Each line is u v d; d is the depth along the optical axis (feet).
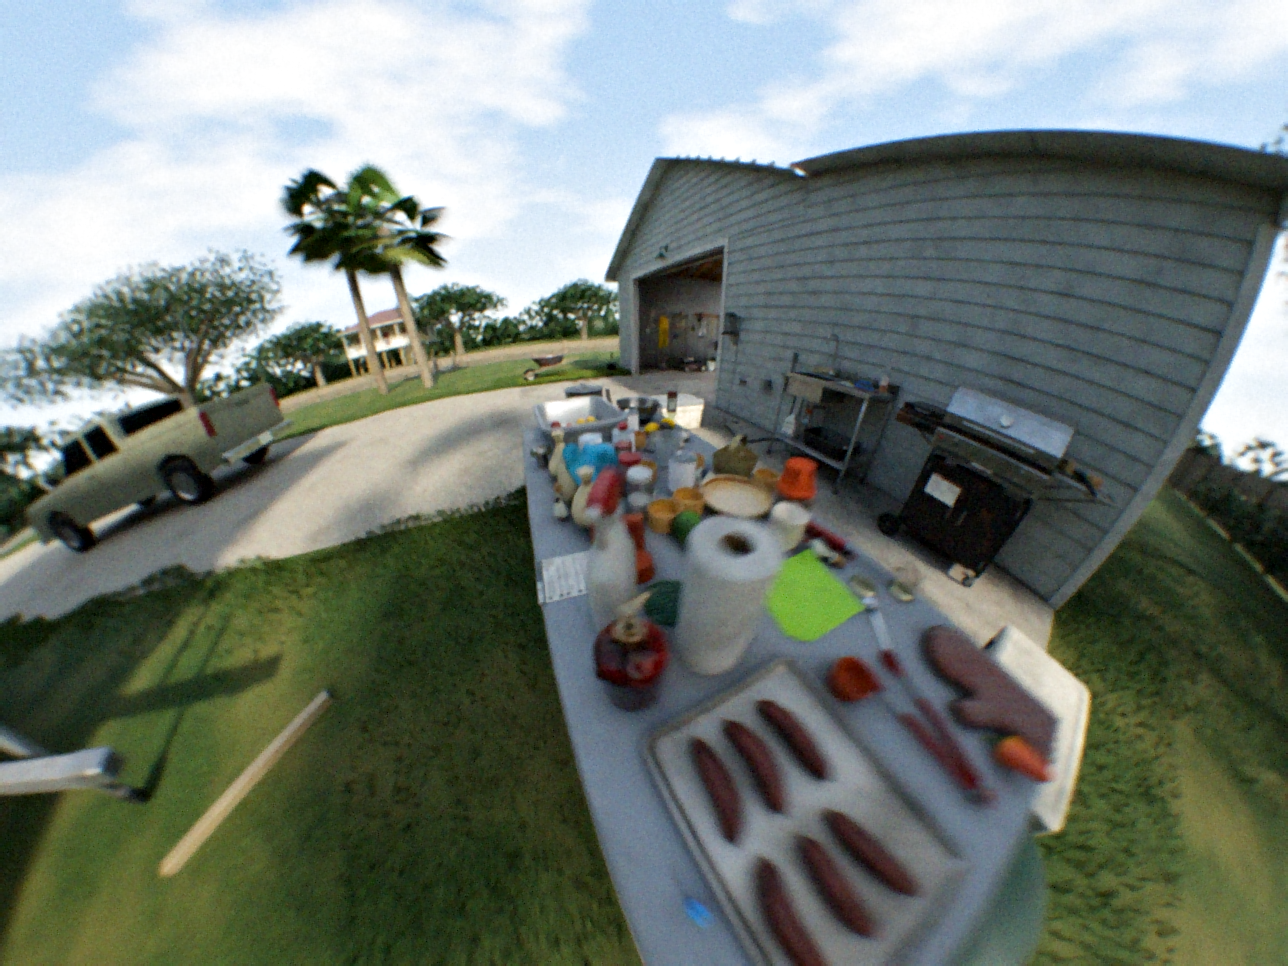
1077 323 2.106
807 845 0.610
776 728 1.047
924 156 3.095
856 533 5.825
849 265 6.170
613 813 0.802
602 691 1.242
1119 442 1.901
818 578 1.782
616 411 3.787
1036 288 2.541
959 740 0.794
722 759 0.962
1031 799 0.449
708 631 1.094
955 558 4.314
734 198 8.788
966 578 4.113
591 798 0.851
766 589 0.950
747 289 10.141
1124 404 1.714
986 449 3.404
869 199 4.776
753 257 9.232
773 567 0.930
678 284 23.684
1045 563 3.398
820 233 6.512
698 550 1.015
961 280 3.828
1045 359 2.842
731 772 0.914
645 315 24.318
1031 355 3.068
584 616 1.615
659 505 2.427
